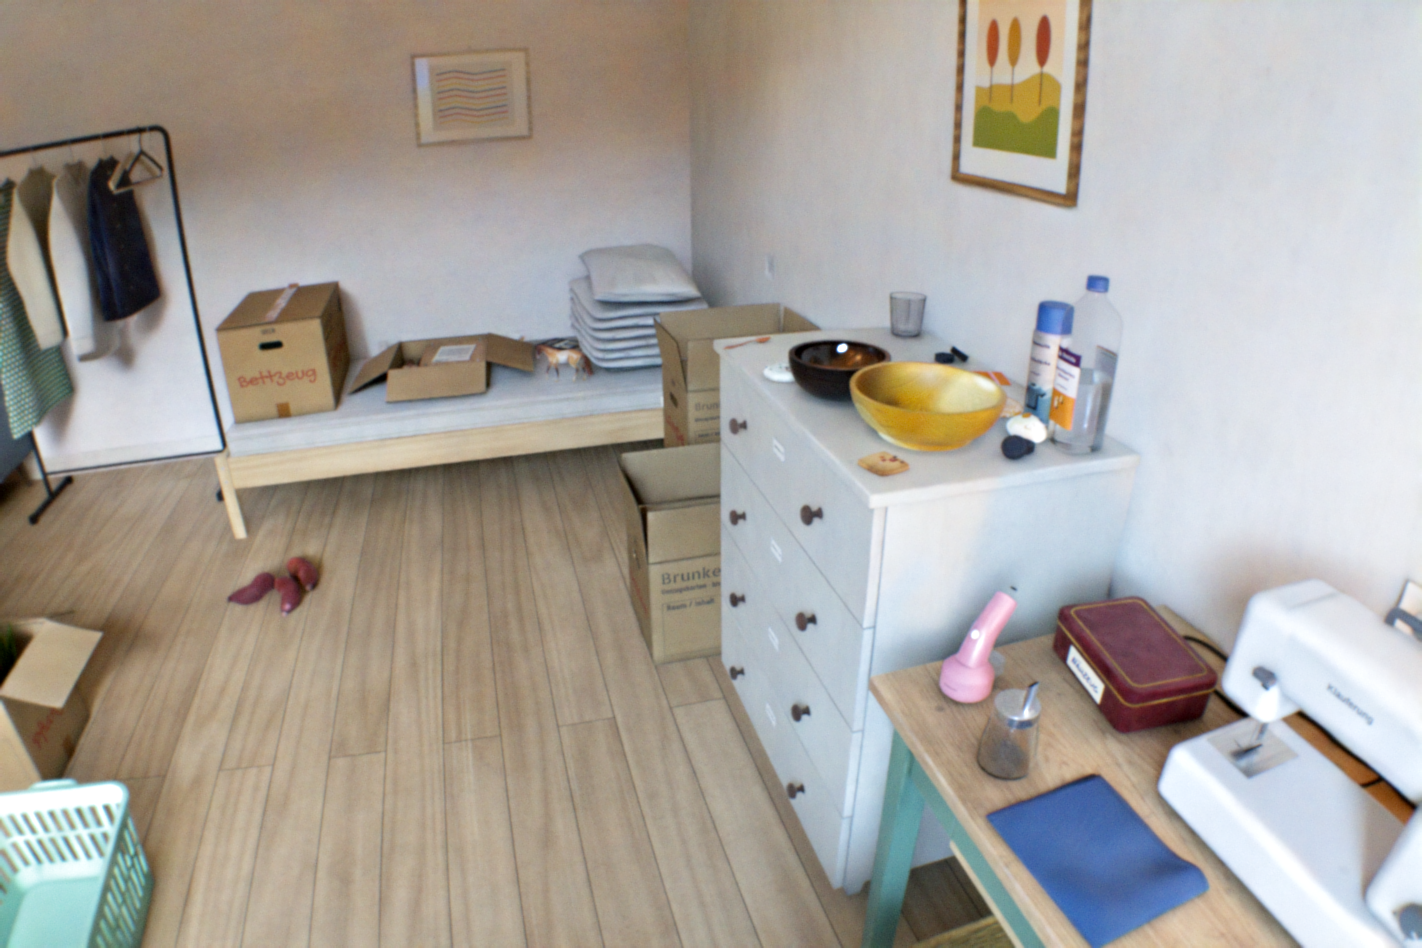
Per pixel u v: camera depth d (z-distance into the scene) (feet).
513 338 12.198
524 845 5.612
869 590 3.975
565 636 7.948
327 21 10.084
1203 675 3.153
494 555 9.324
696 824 5.828
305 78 10.303
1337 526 3.027
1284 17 2.856
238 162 10.470
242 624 7.962
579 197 12.062
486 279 12.162
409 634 7.922
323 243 11.269
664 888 5.297
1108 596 4.562
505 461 11.661
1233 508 3.595
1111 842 2.661
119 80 9.514
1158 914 2.347
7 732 5.226
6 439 10.019
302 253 11.233
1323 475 3.077
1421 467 2.618
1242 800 2.469
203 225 10.649
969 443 4.244
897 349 5.741
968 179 5.323
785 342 5.885
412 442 9.804
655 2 11.198
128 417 11.326
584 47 11.204
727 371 5.851
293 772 6.133
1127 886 2.467
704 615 7.462
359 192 11.141
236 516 9.482
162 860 5.176
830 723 4.659
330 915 4.934
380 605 8.368
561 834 5.719
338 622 8.066
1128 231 4.043
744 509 5.856
